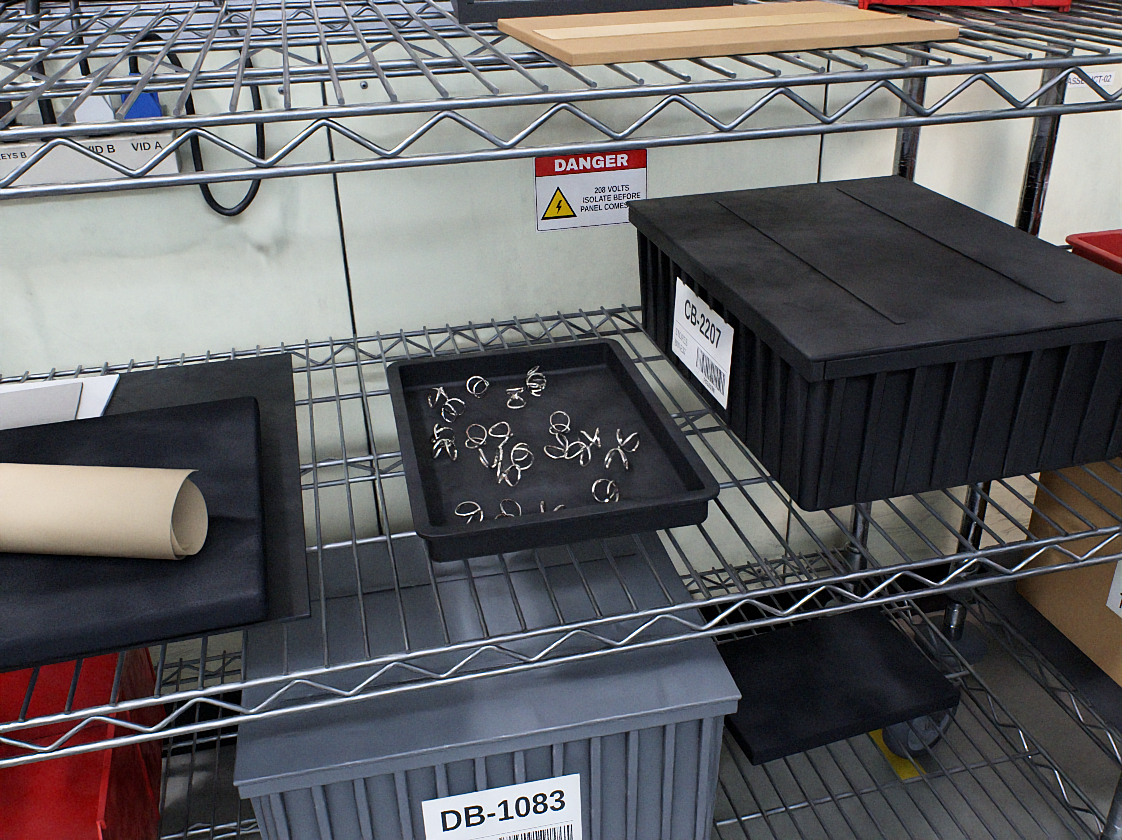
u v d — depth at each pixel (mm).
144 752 992
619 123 1122
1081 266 835
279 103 1028
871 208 992
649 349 1255
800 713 1090
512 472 823
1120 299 769
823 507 767
